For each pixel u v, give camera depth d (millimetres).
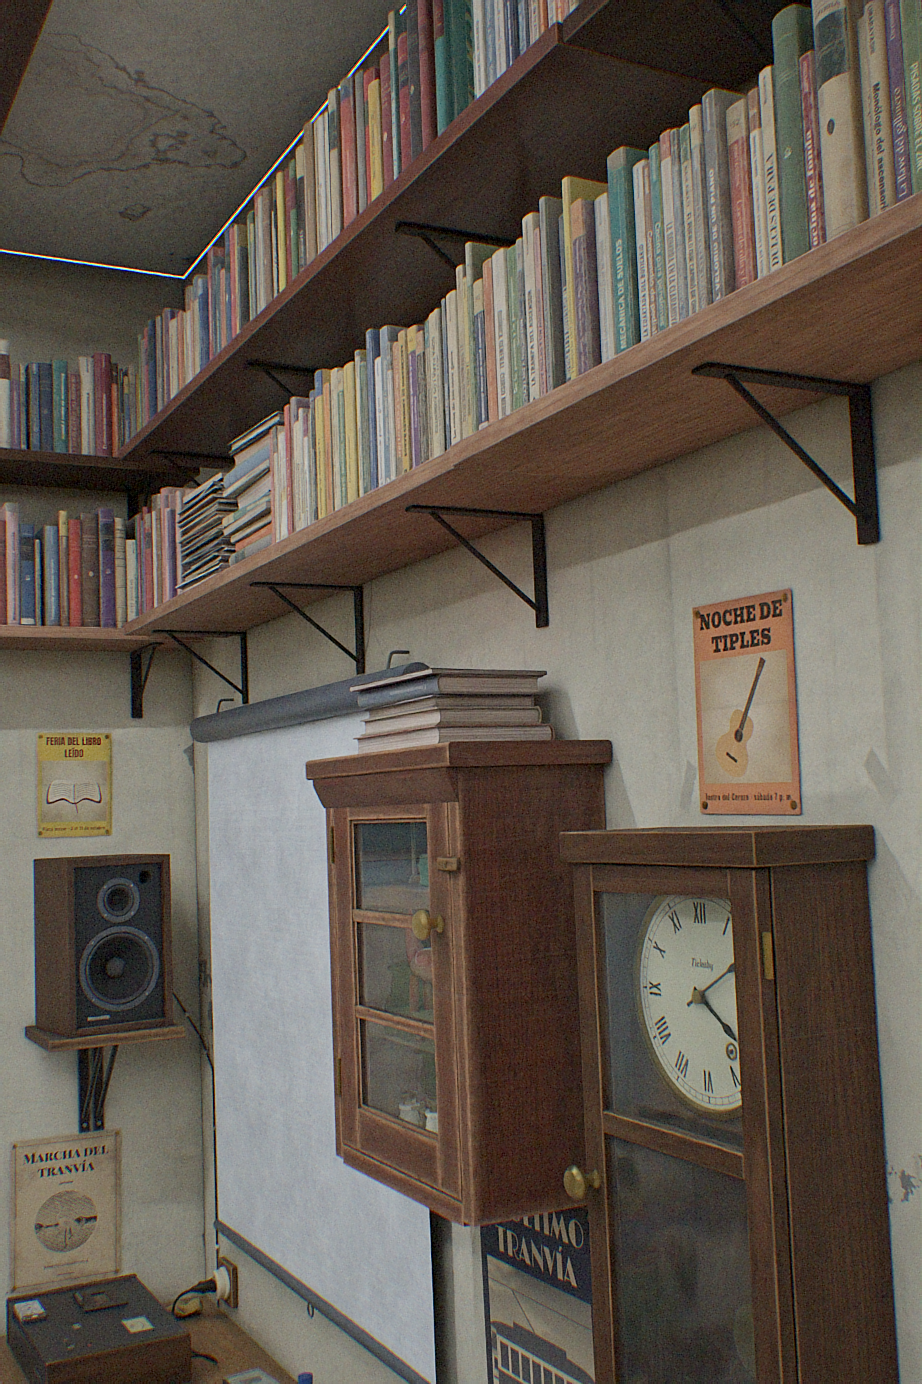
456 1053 1648
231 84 2494
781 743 1450
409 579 2249
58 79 2455
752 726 1491
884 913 1324
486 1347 2004
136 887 2962
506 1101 1640
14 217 3003
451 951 1658
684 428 1472
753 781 1489
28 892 3073
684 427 1468
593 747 1717
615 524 1728
